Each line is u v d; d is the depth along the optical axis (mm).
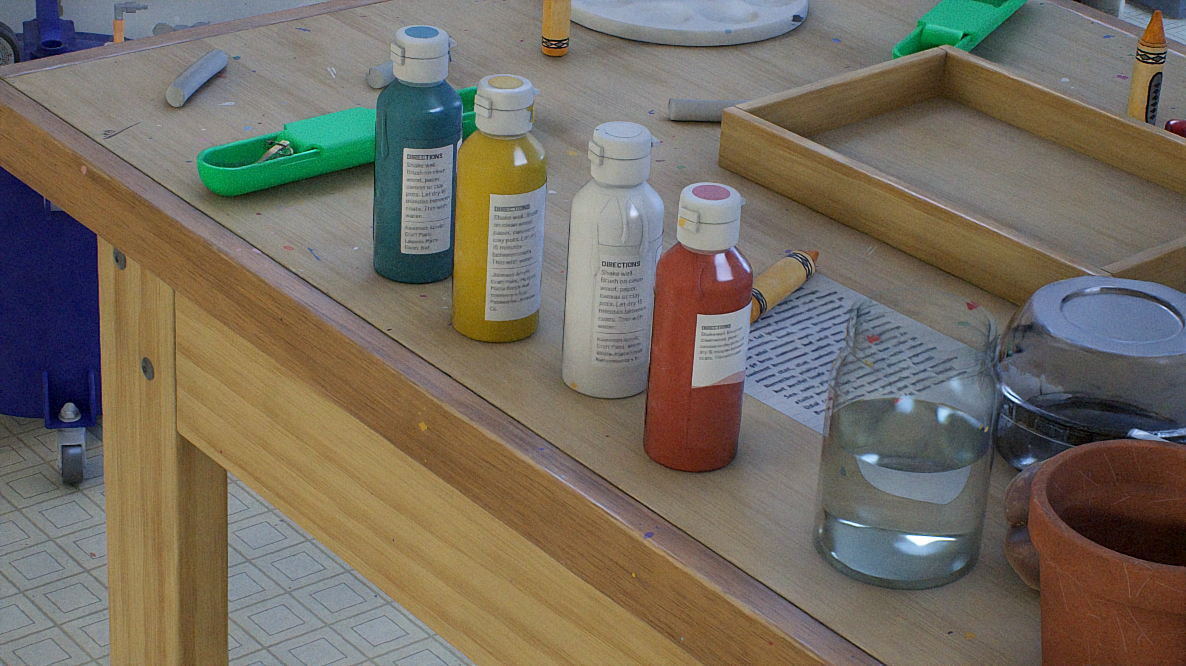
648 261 1218
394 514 1389
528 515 1197
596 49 1662
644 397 1248
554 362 1275
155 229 1414
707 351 1158
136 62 1598
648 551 1131
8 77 1565
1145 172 1507
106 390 1624
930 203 1388
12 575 2675
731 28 1679
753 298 1315
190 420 1546
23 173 1525
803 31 1714
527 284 1281
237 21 1670
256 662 2561
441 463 1245
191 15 3183
